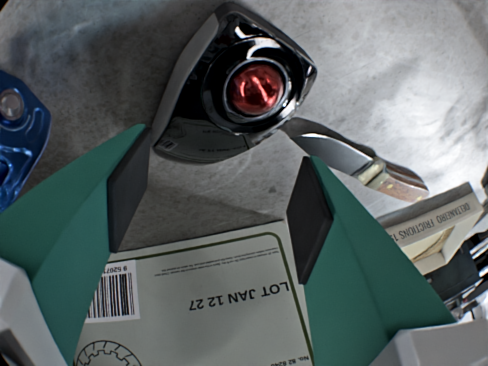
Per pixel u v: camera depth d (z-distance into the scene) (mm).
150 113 204
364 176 289
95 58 163
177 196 276
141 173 90
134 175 82
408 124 262
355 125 251
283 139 248
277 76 159
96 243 64
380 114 246
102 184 63
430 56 205
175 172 252
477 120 277
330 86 216
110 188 66
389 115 249
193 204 289
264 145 249
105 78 175
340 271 61
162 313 288
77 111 187
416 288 50
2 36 121
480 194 427
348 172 280
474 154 327
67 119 190
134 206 88
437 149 301
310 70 173
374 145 276
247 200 301
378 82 220
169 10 153
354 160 270
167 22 158
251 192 293
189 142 187
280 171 278
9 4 105
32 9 119
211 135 182
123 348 266
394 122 257
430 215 411
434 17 176
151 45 167
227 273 309
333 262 66
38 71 155
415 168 320
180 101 163
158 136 187
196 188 273
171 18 157
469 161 337
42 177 222
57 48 149
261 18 163
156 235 317
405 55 203
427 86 230
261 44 152
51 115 171
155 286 304
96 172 63
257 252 320
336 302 60
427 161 314
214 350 266
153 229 308
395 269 55
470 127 284
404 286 50
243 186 284
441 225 398
